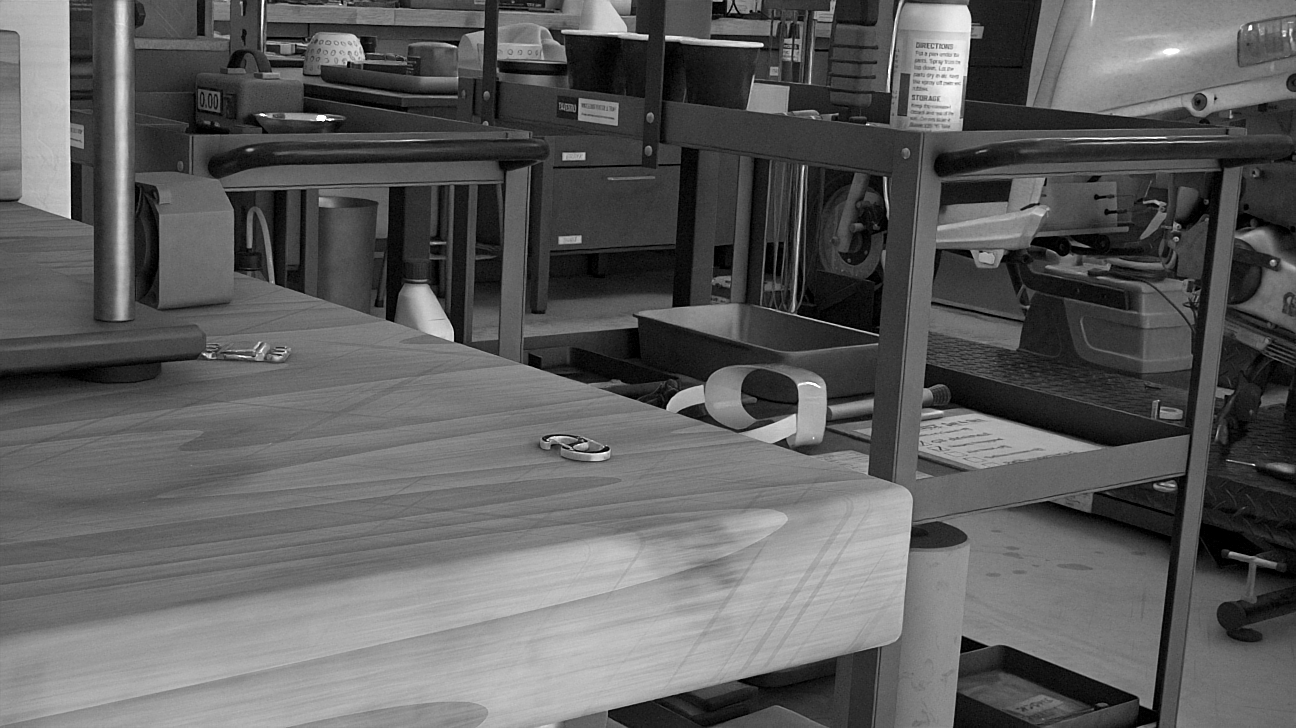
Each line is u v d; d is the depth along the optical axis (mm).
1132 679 2891
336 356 579
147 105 2320
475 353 594
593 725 476
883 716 1789
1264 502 3323
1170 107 3728
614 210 5937
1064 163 1796
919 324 1715
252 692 356
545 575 393
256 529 397
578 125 2074
